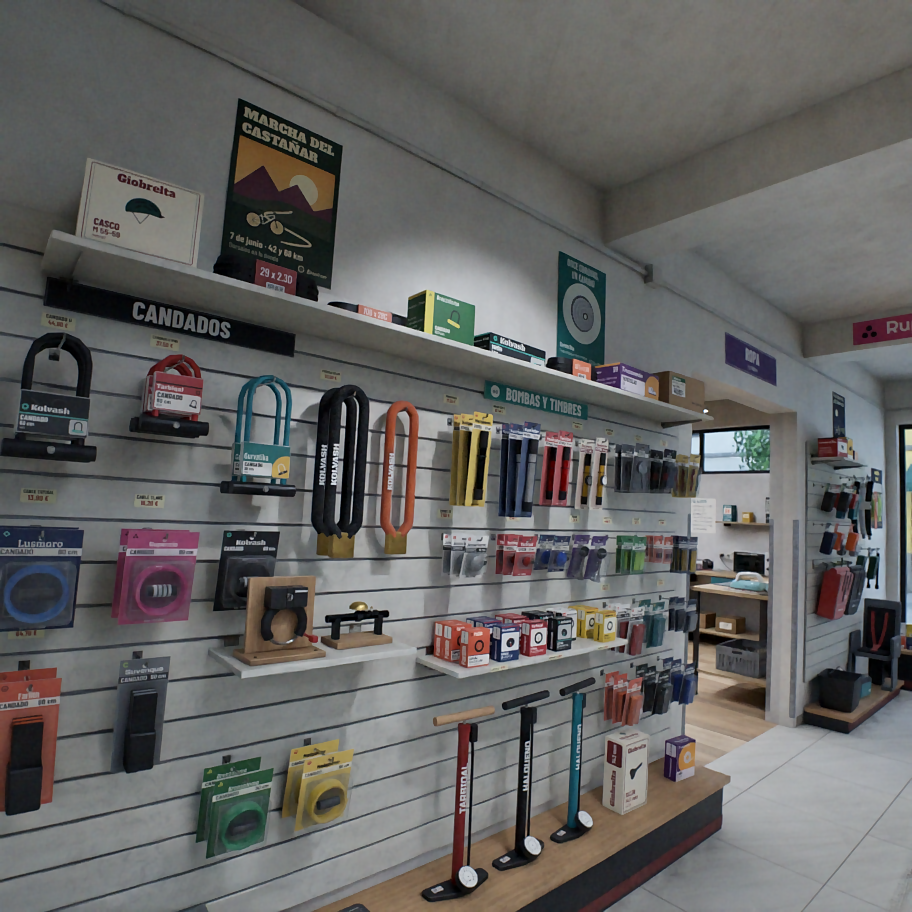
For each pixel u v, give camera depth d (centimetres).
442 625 193.0
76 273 129.0
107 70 139.7
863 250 314.3
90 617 133.0
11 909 118.9
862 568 466.5
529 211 237.4
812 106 205.4
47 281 129.1
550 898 189.3
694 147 236.3
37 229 128.3
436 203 208.2
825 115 201.7
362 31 184.8
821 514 450.6
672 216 246.9
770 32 174.5
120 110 141.6
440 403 203.8
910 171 198.2
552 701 237.8
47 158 131.2
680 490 285.9
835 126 198.8
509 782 219.0
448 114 213.4
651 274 293.1
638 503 281.4
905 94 182.3
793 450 427.4
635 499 279.8
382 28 183.3
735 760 349.4
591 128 228.8
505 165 232.3
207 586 150.8
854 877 229.1
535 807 230.5
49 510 128.5
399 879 183.5
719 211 237.0
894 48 175.1
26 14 128.1
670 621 282.8
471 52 192.2
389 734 185.2
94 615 133.5
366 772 179.1
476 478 192.1
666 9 169.5
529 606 230.8
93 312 135.2
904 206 266.4
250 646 142.3
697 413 274.0
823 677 418.6
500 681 217.8
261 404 162.1
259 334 161.9
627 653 246.4
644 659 280.7
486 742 212.1
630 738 239.2
